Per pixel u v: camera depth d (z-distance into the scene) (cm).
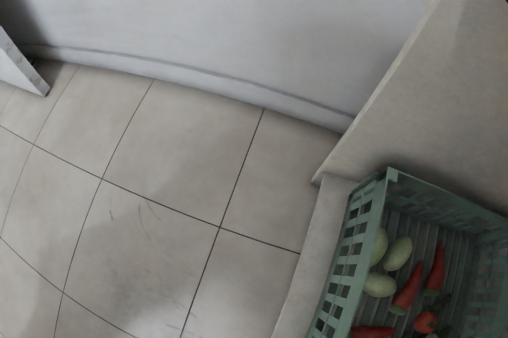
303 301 46.0
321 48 45.8
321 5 36.6
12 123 68.0
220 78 63.7
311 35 43.7
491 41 14.3
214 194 62.5
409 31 33.7
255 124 68.6
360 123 35.3
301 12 39.5
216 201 62.0
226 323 53.0
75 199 60.7
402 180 38.3
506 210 37.1
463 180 36.2
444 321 42.8
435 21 16.4
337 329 32.3
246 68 58.9
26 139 66.0
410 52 21.1
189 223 60.2
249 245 59.0
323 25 40.5
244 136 67.4
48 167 63.2
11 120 68.5
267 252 58.6
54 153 64.7
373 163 44.1
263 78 60.4
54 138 66.3
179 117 68.8
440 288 45.5
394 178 36.2
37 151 64.8
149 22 51.8
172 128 67.7
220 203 61.9
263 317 53.7
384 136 35.7
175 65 64.7
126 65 69.6
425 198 48.3
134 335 50.7
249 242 59.2
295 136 67.8
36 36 64.8
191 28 51.0
